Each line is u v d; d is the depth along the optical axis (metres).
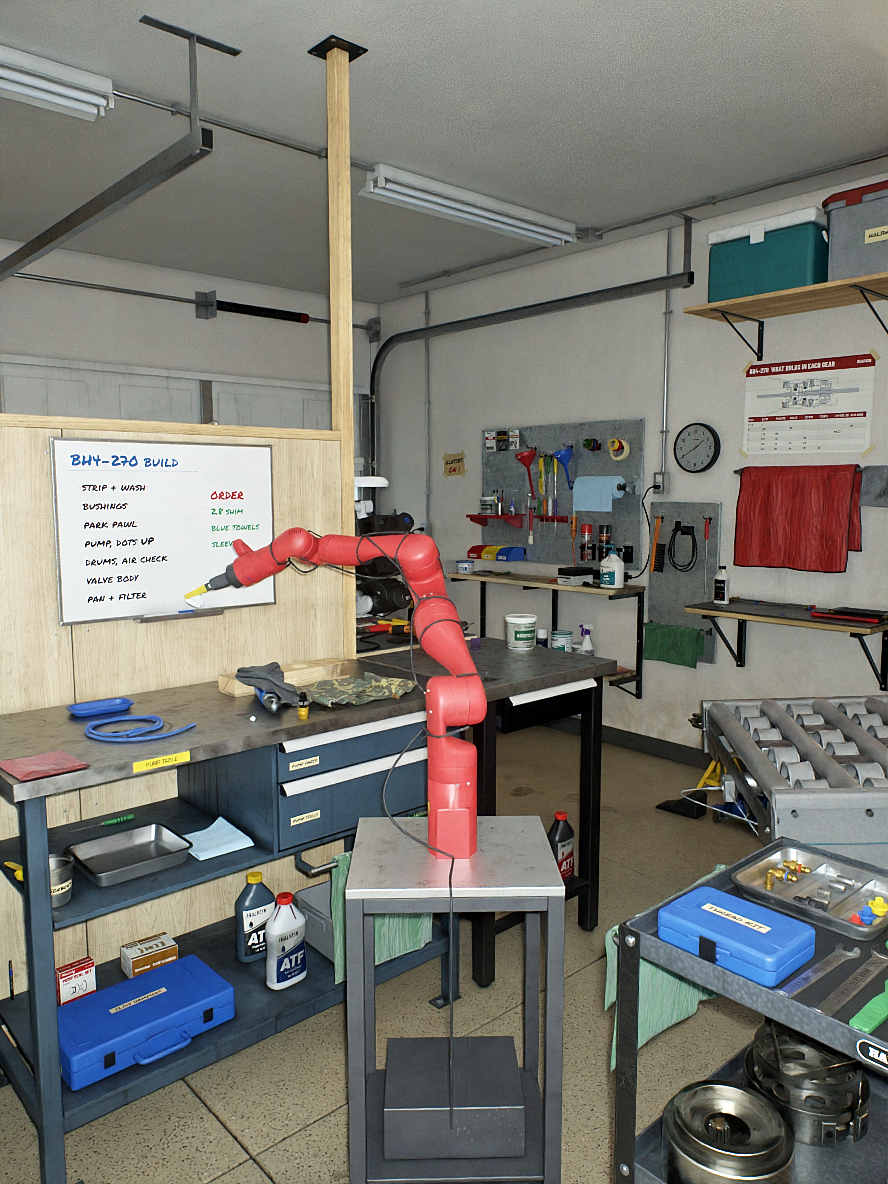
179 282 5.222
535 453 5.090
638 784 4.260
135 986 2.045
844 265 3.380
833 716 2.609
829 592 3.938
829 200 3.378
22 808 1.651
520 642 2.932
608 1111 2.024
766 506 4.027
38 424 2.111
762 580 4.176
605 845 3.532
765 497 4.030
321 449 2.660
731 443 4.242
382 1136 1.650
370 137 3.256
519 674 2.549
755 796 2.160
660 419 4.532
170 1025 1.934
